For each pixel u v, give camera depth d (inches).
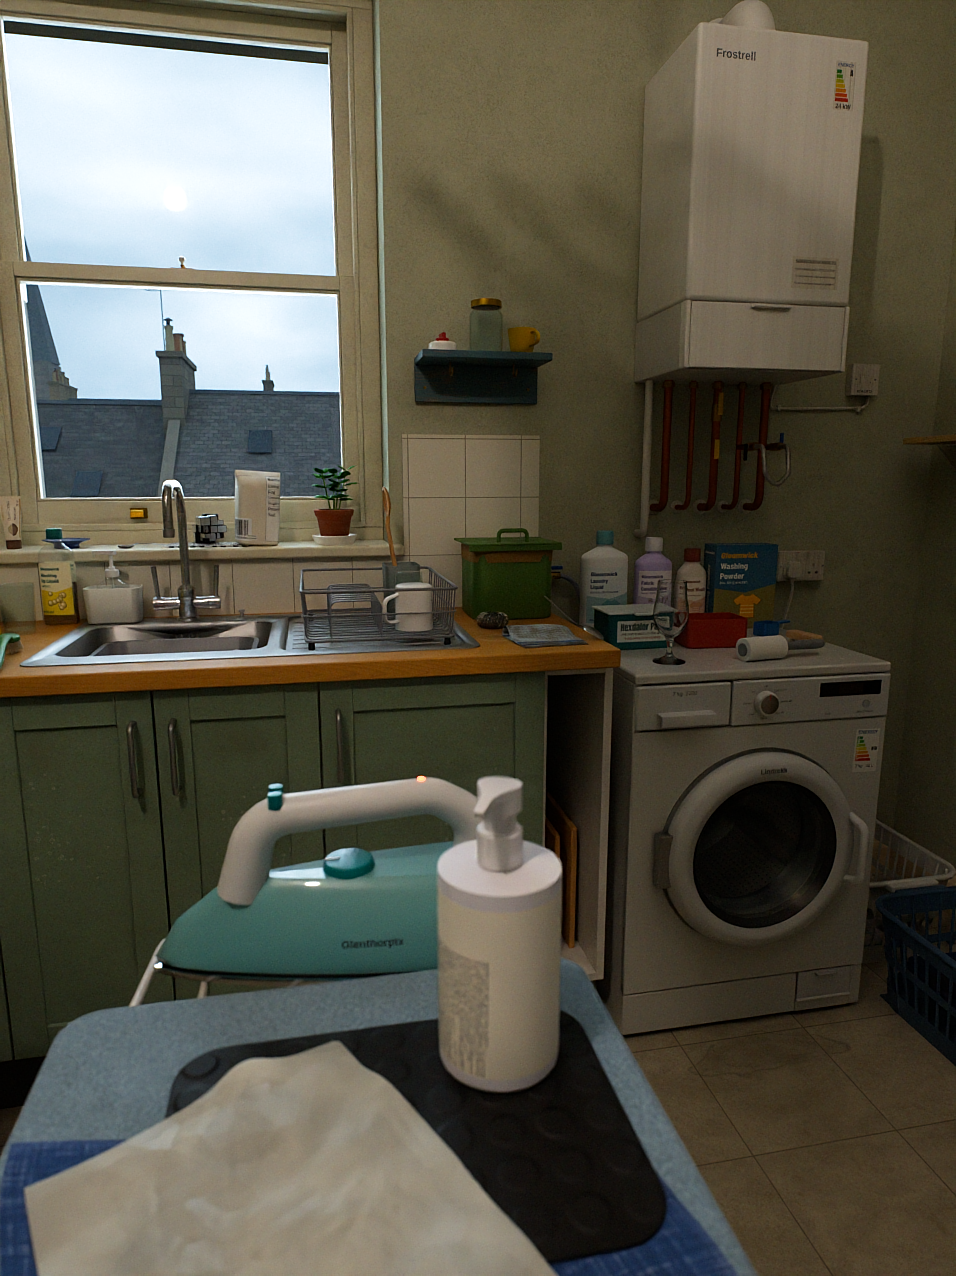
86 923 60.23
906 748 99.00
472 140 77.38
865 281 87.85
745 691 67.13
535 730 64.24
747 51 69.45
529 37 76.73
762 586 84.73
